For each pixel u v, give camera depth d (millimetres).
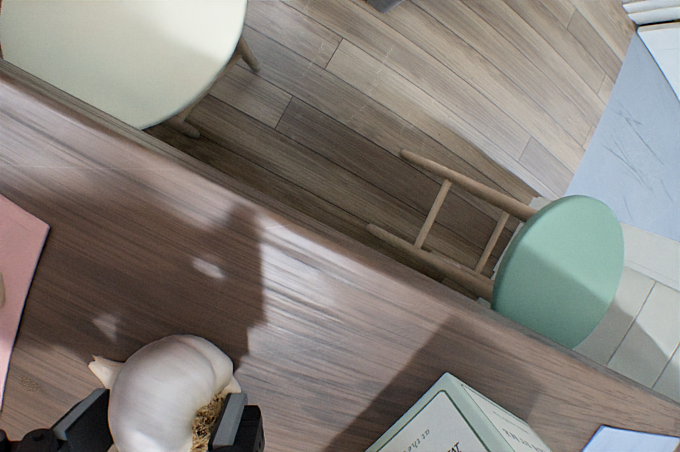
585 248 560
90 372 155
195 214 148
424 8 1026
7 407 150
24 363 147
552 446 244
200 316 159
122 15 352
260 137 1031
